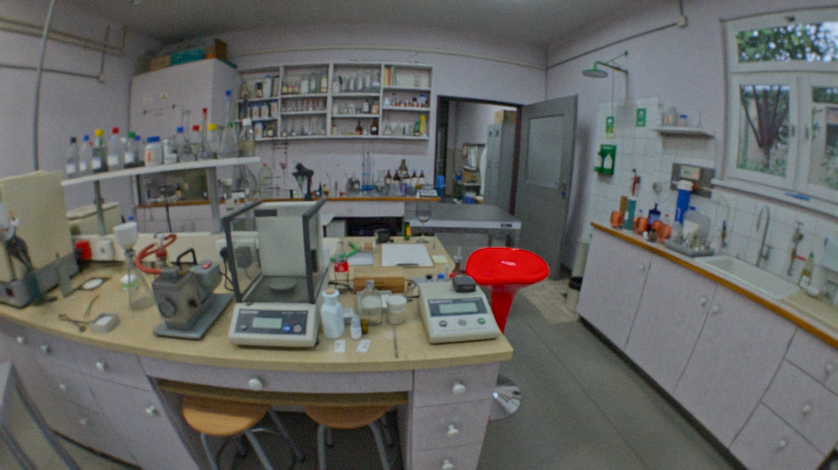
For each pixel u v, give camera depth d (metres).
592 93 2.843
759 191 1.189
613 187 2.677
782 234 1.050
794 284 0.912
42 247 0.615
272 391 0.745
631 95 2.289
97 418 0.614
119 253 0.928
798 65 0.739
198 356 0.600
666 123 1.824
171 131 2.455
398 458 1.178
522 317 2.476
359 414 0.844
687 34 1.514
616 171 2.618
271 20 2.741
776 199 1.086
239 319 0.671
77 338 0.513
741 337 0.940
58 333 0.491
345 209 3.077
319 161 3.577
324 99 3.238
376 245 1.535
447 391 0.766
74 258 0.822
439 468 0.874
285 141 3.428
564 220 3.049
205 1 1.931
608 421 1.333
